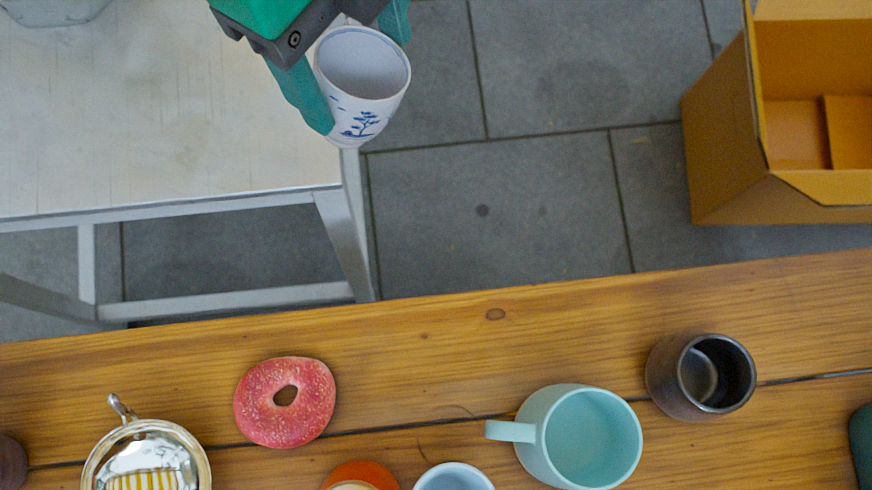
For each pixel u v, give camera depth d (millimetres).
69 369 576
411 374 578
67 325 1387
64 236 1419
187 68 634
